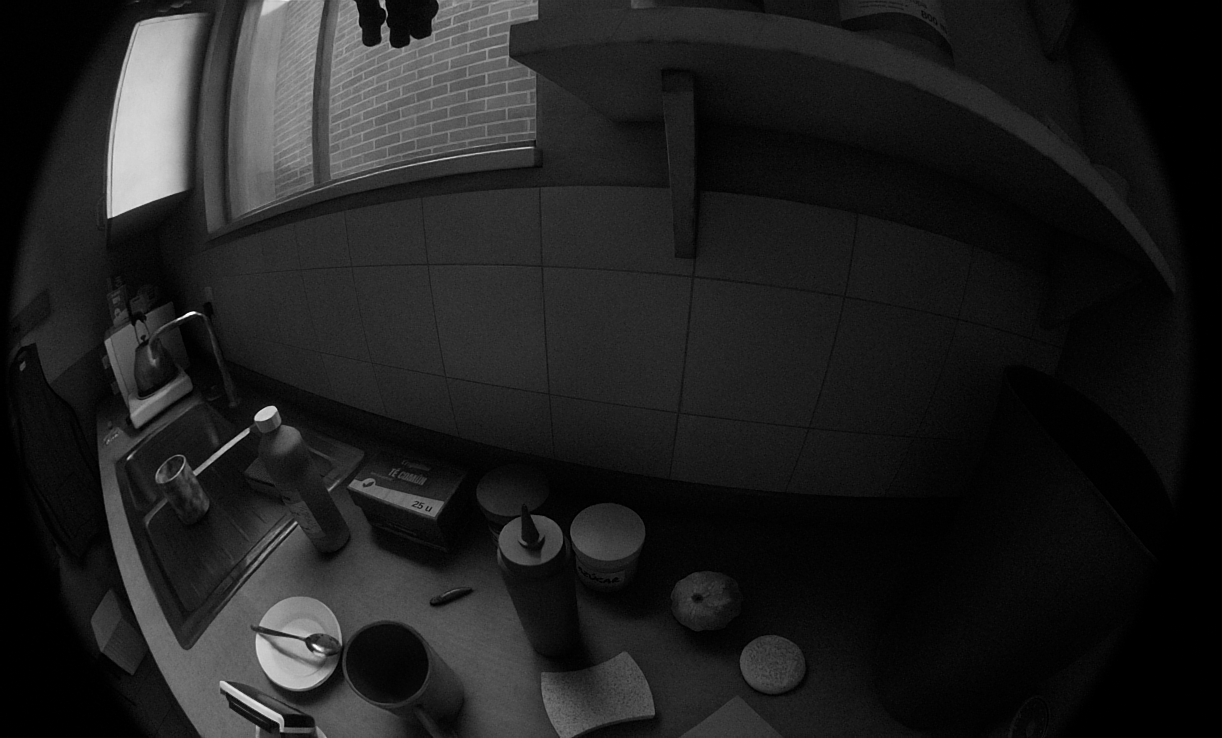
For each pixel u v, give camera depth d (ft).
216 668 0.444
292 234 1.472
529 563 0.691
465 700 0.741
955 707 0.316
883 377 1.058
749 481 1.375
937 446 1.085
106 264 1.434
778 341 1.119
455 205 1.199
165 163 1.213
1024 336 0.790
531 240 1.189
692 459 1.395
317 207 1.389
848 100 0.443
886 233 0.877
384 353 1.598
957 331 0.904
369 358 1.647
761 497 1.362
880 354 1.032
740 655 0.891
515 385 1.459
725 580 0.961
